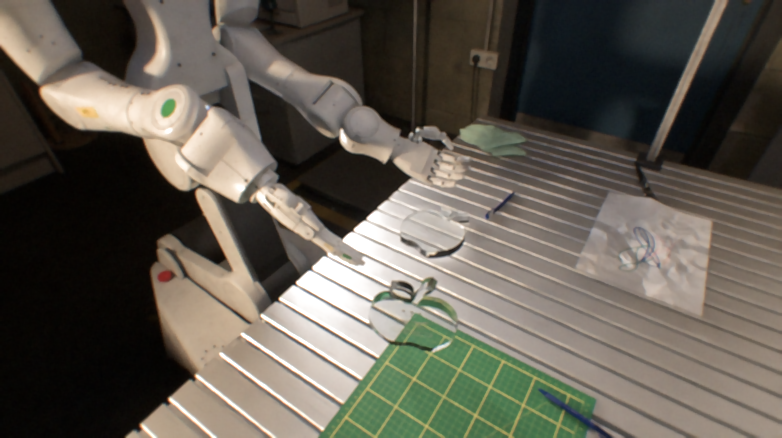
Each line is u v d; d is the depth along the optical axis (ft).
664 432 1.824
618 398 1.950
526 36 6.925
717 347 2.165
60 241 6.472
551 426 1.842
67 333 5.153
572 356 2.117
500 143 3.718
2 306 5.494
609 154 3.654
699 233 2.820
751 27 5.300
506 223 2.930
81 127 2.455
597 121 7.100
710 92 5.985
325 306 2.384
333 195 6.910
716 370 2.077
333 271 2.594
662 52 6.056
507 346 2.198
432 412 1.897
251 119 3.073
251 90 7.356
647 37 6.063
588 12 6.317
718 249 2.701
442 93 7.770
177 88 1.933
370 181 7.204
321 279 2.544
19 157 7.342
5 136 7.080
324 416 1.897
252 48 2.919
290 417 1.896
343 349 2.165
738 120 5.418
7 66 8.127
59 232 6.639
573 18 6.475
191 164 1.858
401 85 8.211
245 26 3.137
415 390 1.979
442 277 2.544
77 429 4.249
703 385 1.994
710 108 6.006
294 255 3.793
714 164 5.845
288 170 7.959
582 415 1.853
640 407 1.911
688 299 2.387
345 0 7.254
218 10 2.922
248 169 1.863
